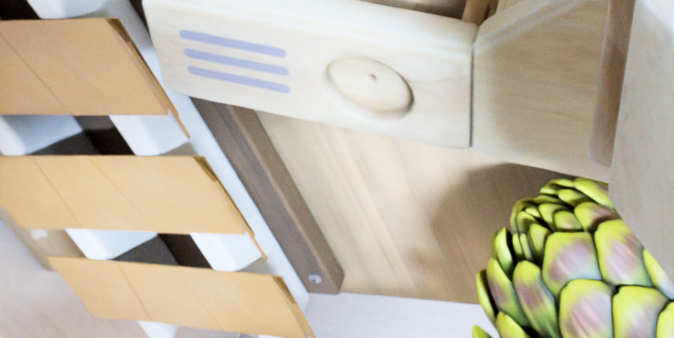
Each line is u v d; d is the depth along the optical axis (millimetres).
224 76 320
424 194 468
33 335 617
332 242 516
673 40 170
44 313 625
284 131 465
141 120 414
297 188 491
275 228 497
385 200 479
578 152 300
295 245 503
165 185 436
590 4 261
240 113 449
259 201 485
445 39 288
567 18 266
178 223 454
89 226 476
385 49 292
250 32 303
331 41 296
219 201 433
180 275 485
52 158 445
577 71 278
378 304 783
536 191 444
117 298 517
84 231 483
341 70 311
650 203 197
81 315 652
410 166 457
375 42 292
